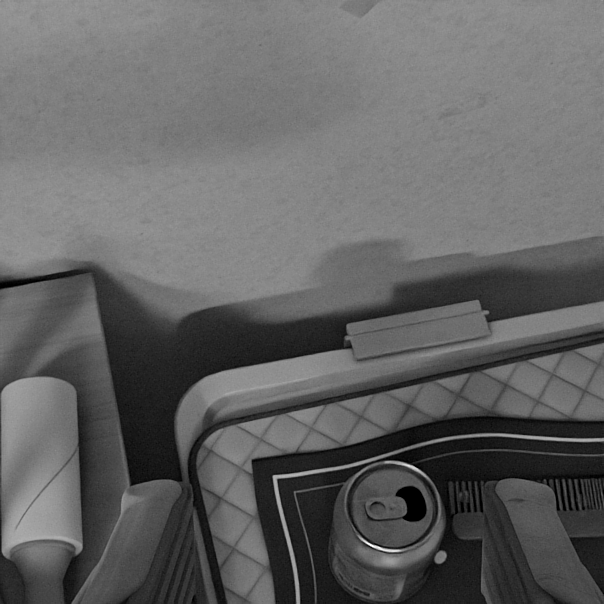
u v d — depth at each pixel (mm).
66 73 660
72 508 683
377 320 865
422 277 942
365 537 686
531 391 838
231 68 688
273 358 997
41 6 615
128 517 225
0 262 794
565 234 938
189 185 772
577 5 712
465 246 917
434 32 703
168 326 914
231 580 762
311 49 690
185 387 1004
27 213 757
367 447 811
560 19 719
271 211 818
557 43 738
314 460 803
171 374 979
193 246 831
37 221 766
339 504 704
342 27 681
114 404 756
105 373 766
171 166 751
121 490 726
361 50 701
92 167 734
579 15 720
